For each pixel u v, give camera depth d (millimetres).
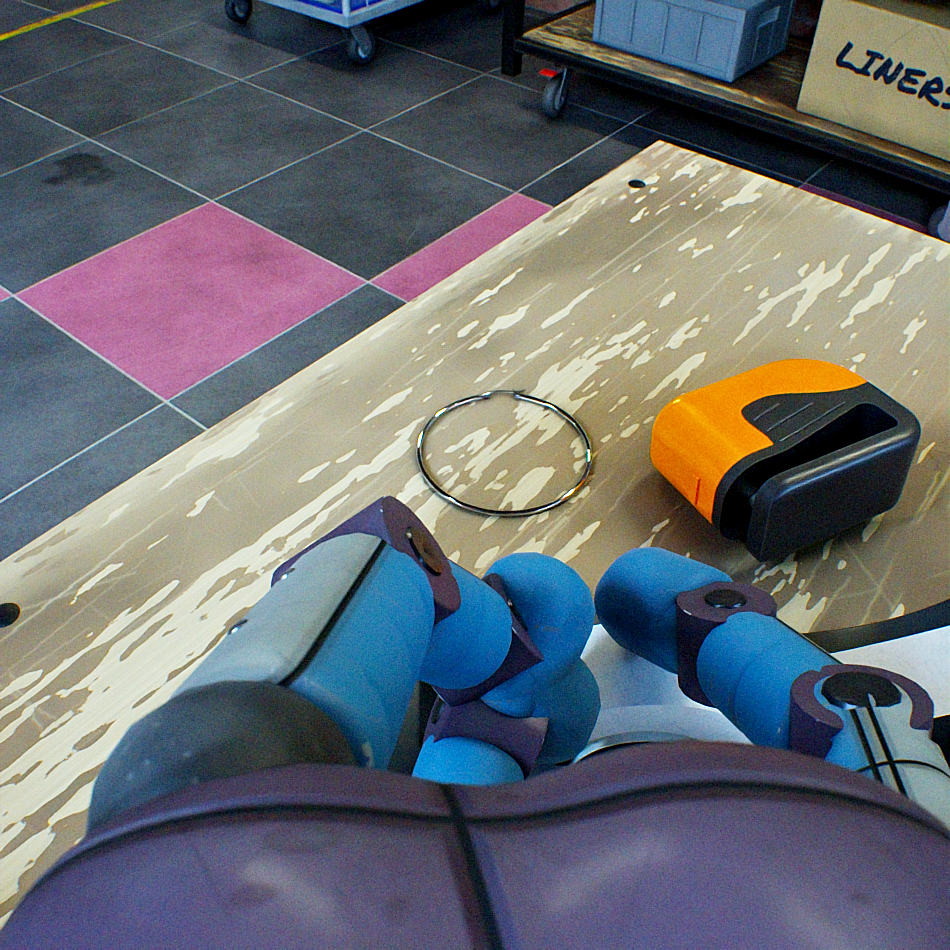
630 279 379
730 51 2019
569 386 328
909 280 382
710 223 413
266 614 78
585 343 347
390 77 2511
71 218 1938
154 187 2040
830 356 343
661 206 424
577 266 386
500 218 1970
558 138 2254
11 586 259
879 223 416
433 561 110
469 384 328
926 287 379
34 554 268
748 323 358
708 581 152
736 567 269
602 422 314
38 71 2543
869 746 102
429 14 2887
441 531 277
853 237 407
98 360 1590
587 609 141
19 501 1347
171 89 2436
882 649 183
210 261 1824
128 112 2329
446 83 2487
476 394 324
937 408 323
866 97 1844
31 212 1957
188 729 58
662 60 2144
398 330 351
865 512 267
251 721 59
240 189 2040
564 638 138
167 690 236
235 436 306
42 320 1672
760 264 389
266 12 2887
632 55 2179
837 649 203
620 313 362
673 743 52
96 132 2243
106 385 1542
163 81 2476
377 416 315
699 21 2025
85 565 265
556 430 311
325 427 310
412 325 354
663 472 284
